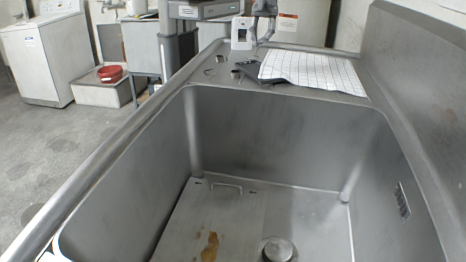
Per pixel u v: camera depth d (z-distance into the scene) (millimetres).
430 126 412
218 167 826
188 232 628
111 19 2458
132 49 1955
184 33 1193
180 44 1201
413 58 499
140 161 495
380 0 778
